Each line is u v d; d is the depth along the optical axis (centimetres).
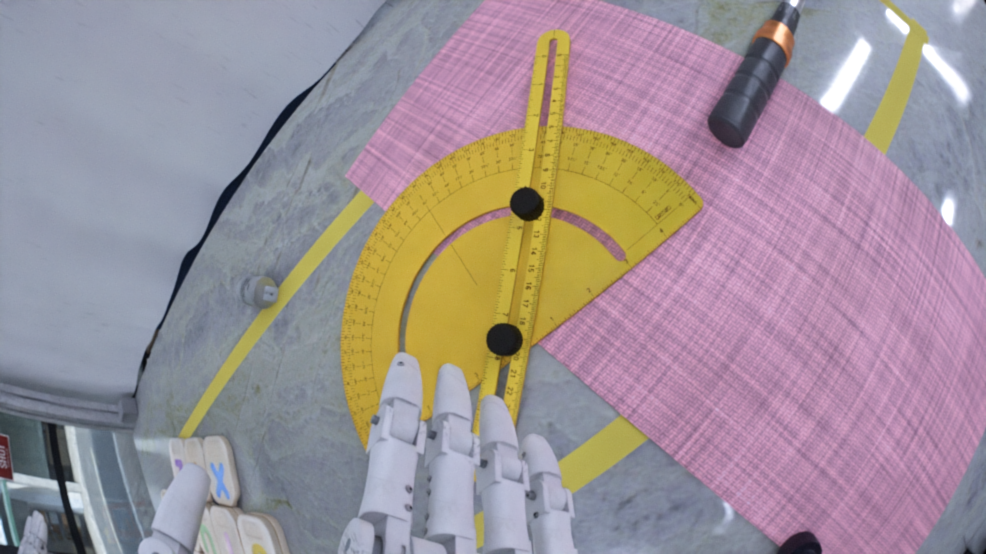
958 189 10.1
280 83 39.2
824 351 15.7
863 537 10.6
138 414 52.4
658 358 20.3
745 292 18.6
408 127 31.7
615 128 23.8
